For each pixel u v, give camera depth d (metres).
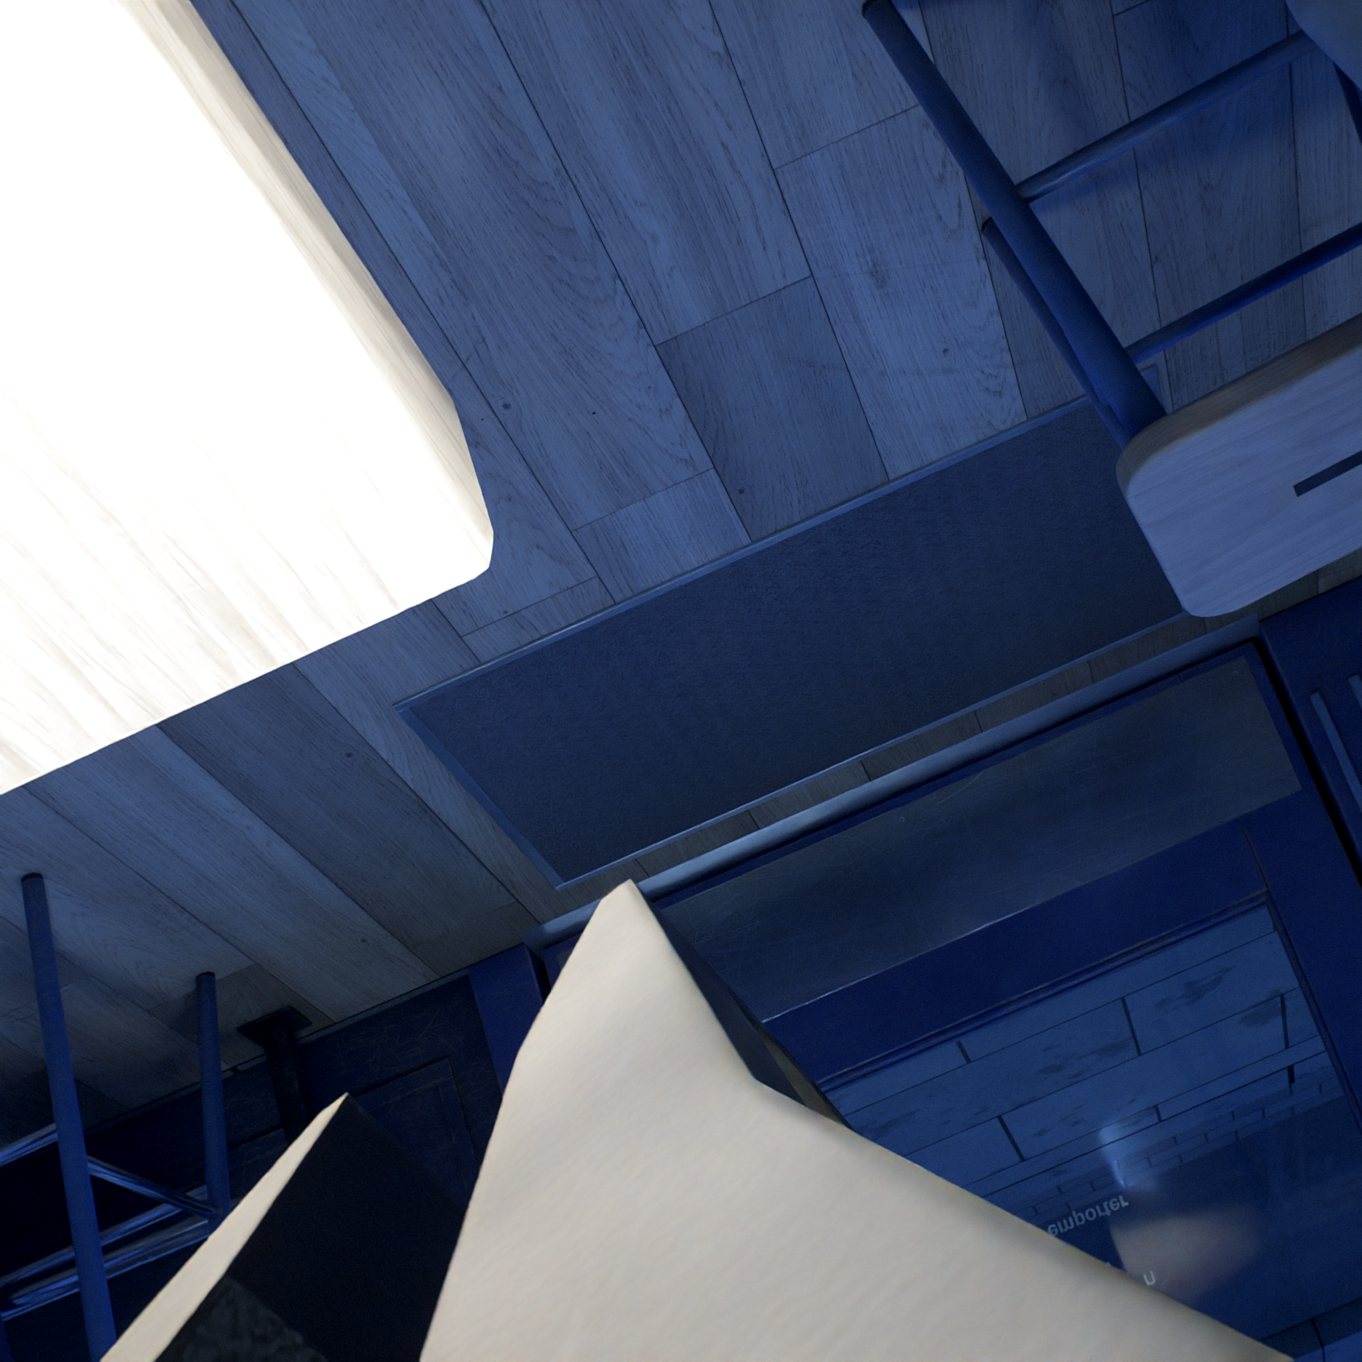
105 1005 3.129
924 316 2.416
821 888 3.319
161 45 0.328
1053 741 3.309
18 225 0.334
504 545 2.522
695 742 3.029
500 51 1.916
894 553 2.790
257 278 0.360
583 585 2.638
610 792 3.070
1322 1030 3.084
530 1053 0.081
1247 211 2.439
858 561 2.779
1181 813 3.227
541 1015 0.085
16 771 0.454
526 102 1.975
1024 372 2.562
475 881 3.170
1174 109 1.897
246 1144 3.393
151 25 0.326
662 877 3.343
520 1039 3.332
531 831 3.091
